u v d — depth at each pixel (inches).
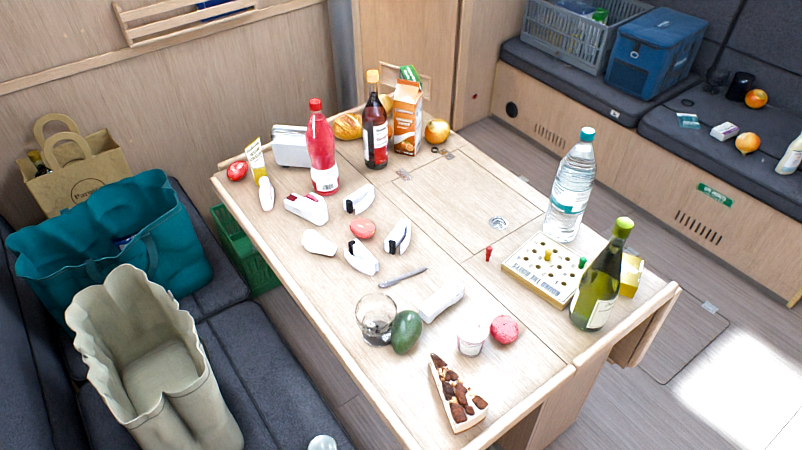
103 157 66.82
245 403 52.62
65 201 66.87
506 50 107.11
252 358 56.24
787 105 88.47
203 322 60.25
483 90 114.45
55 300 52.32
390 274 50.85
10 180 67.66
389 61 114.20
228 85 78.21
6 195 68.40
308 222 56.18
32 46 60.95
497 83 114.06
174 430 41.23
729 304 82.28
